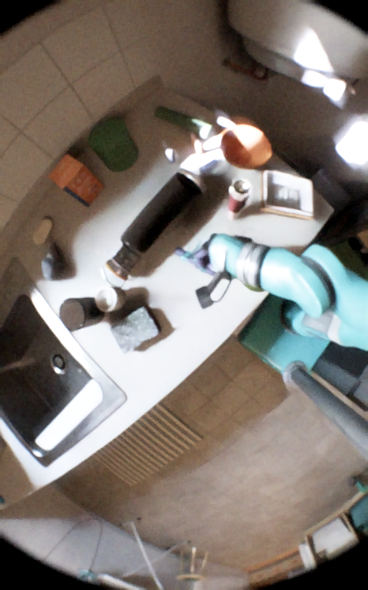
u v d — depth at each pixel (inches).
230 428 52.30
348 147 31.75
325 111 28.87
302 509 47.42
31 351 29.38
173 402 54.01
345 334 15.23
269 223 18.27
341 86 12.52
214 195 18.79
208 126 17.68
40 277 20.18
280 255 10.16
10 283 20.53
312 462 48.92
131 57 13.63
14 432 20.17
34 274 20.27
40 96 11.18
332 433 48.90
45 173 18.53
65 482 56.52
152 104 19.80
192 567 38.34
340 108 25.35
